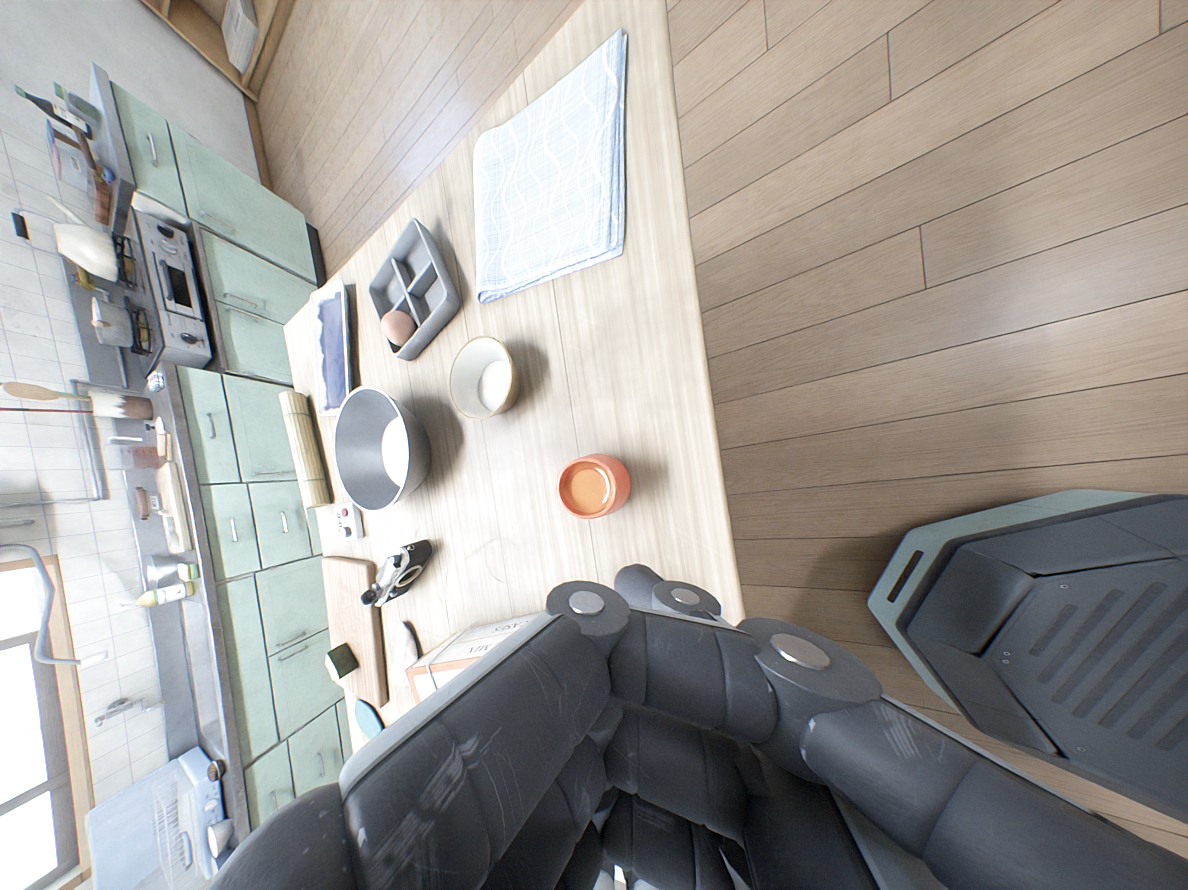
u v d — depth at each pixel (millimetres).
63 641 1302
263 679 1420
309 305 575
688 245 250
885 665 800
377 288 435
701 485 259
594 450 306
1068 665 521
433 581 462
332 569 591
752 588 927
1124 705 502
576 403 312
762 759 51
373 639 538
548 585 351
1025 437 663
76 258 1269
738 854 56
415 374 438
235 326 1502
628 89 263
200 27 1990
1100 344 616
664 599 91
